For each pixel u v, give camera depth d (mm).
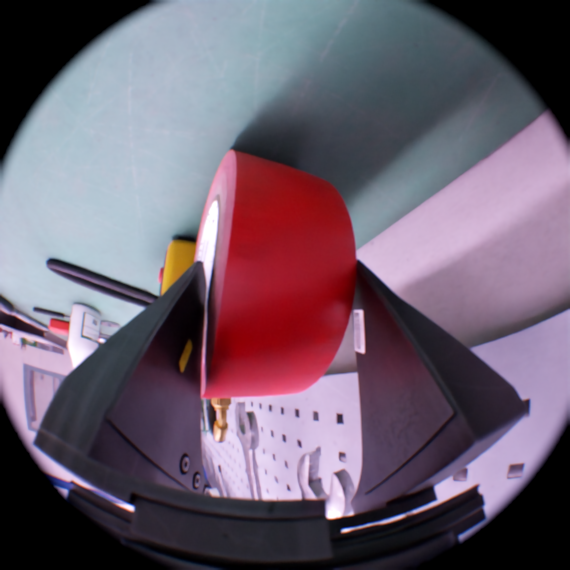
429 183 155
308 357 89
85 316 341
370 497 64
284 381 94
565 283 72
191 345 77
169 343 61
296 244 80
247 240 72
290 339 82
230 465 468
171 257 185
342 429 182
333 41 67
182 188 149
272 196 81
